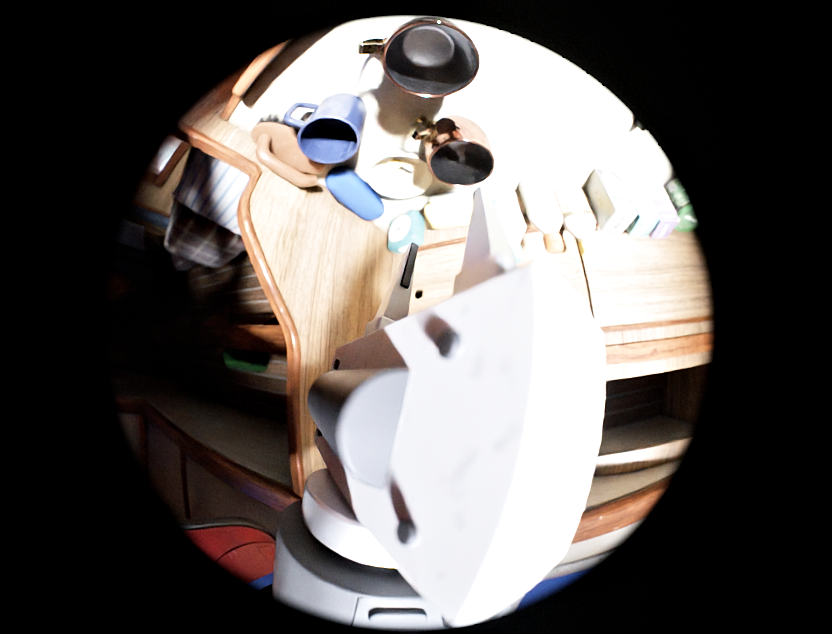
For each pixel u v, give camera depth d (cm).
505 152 28.6
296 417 30.5
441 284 53.4
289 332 32.0
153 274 72.5
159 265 82.0
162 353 94.0
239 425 57.4
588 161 24.2
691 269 20.8
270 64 10.7
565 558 16.1
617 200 22.8
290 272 32.5
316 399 7.4
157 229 55.0
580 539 16.0
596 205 28.8
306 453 31.1
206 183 28.0
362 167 34.5
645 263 28.6
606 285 33.8
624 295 31.3
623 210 22.3
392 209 47.6
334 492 6.3
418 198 43.7
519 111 19.7
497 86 16.4
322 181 37.1
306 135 20.4
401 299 13.1
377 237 54.3
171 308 97.7
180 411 48.4
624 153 18.5
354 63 14.0
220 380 81.6
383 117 23.8
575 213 31.2
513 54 10.8
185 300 94.9
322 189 38.1
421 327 5.7
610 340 31.7
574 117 17.0
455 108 21.6
